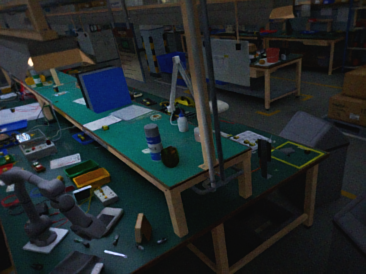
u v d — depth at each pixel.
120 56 1.611
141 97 3.456
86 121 2.062
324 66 5.699
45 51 0.777
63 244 1.463
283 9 1.223
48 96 2.778
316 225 2.273
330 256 1.665
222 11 1.395
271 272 1.955
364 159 2.977
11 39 0.953
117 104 2.238
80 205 1.731
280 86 4.779
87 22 2.669
